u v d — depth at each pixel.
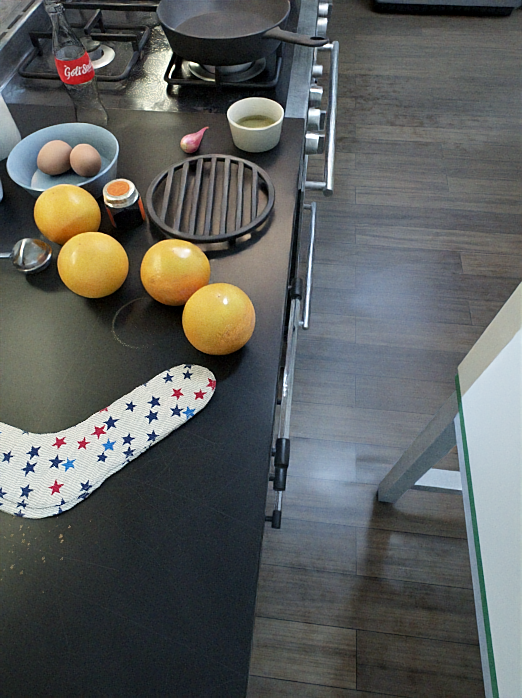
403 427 1.416
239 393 0.469
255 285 0.547
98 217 0.566
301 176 0.842
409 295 1.699
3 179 0.663
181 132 0.720
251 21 0.851
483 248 1.823
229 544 0.390
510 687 0.476
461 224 1.900
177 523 0.400
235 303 0.448
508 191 2.008
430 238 1.858
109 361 0.492
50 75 0.818
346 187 2.038
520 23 2.870
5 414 0.460
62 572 0.380
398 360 1.547
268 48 0.776
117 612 0.364
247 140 0.668
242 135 0.663
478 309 1.659
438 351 1.564
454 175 2.072
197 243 0.586
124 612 0.364
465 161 2.126
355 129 2.278
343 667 1.088
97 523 0.401
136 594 0.371
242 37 0.727
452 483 1.101
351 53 2.695
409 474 1.040
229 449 0.436
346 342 1.590
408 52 2.691
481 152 2.161
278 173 0.661
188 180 0.655
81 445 0.434
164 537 0.394
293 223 0.605
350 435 1.404
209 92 0.808
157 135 0.716
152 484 0.419
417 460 0.954
